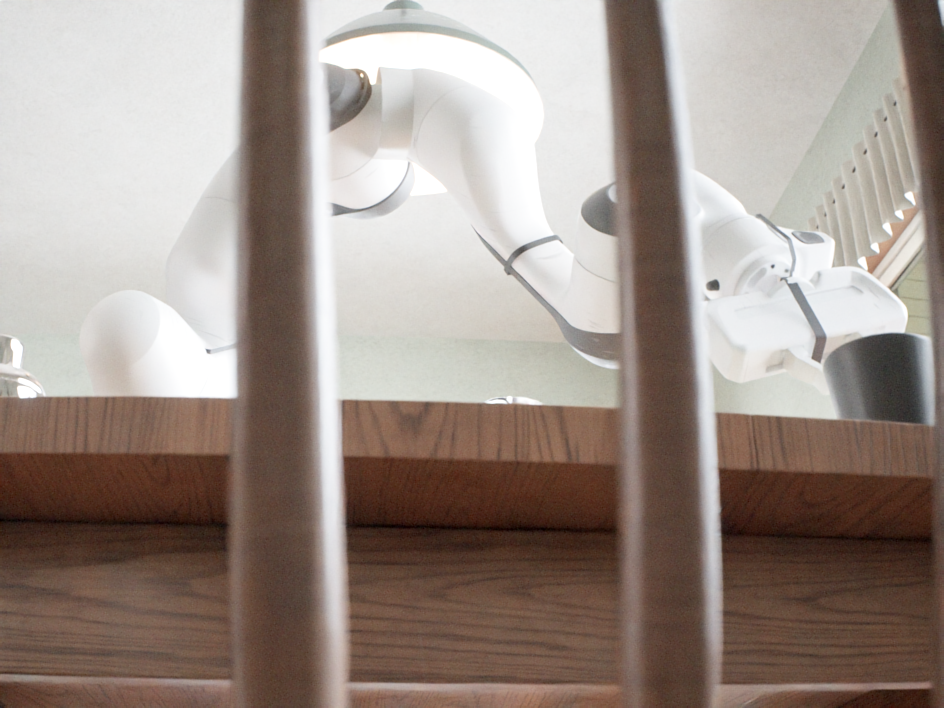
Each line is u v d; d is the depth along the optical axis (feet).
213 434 1.886
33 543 2.152
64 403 1.895
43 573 2.137
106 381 4.065
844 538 2.202
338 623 0.671
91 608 2.121
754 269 3.392
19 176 10.411
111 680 2.112
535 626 2.134
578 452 1.895
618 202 0.715
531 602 2.147
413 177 4.523
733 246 3.417
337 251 11.742
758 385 11.297
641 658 0.677
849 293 3.372
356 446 1.887
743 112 9.341
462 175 3.953
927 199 0.740
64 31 8.551
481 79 5.580
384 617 2.131
